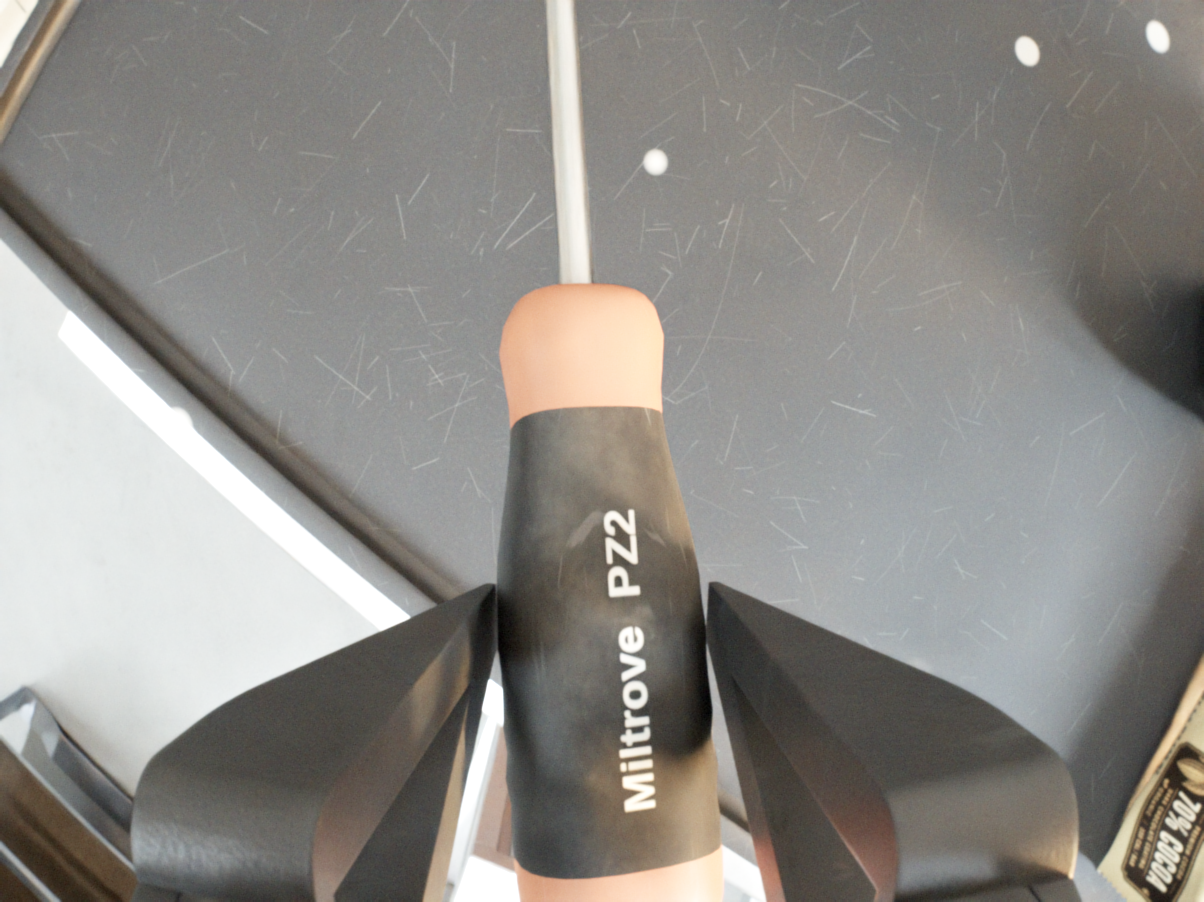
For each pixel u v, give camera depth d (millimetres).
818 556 258
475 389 250
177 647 1216
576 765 120
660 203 246
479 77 241
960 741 78
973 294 252
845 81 244
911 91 245
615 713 121
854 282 250
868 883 101
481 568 255
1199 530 262
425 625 118
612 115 243
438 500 253
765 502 256
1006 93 246
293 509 241
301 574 1211
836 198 248
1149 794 259
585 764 120
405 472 251
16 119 235
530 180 245
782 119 245
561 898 117
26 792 1067
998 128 247
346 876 101
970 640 262
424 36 239
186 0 234
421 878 102
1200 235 252
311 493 247
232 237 243
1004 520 259
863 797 75
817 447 255
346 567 294
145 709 1224
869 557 258
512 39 240
